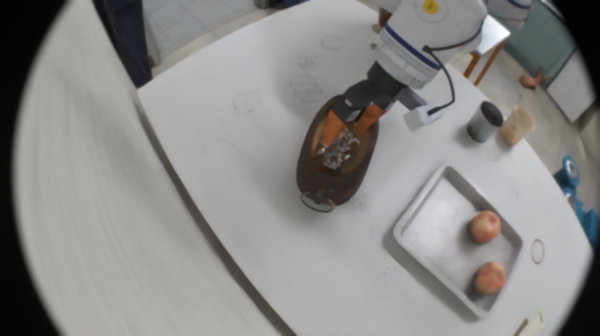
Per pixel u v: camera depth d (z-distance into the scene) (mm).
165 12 2012
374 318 429
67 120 145
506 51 1968
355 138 526
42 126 98
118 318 87
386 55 322
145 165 383
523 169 566
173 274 206
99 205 144
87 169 152
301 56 678
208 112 596
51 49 135
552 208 520
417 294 446
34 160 79
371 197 524
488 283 396
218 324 212
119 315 89
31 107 86
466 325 413
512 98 1690
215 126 581
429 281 456
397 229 468
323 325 423
